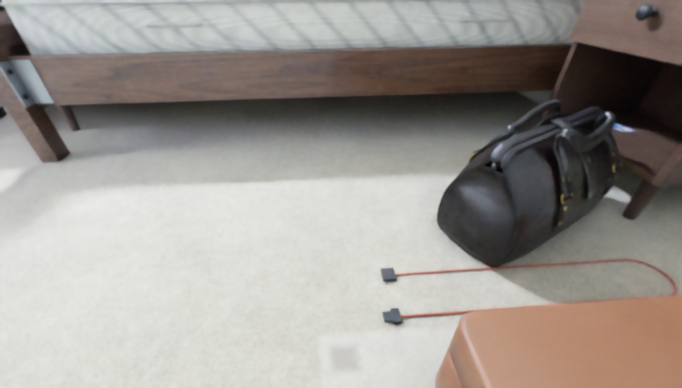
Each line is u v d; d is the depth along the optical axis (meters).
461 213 0.686
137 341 0.548
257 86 1.034
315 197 0.908
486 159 0.629
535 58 1.050
